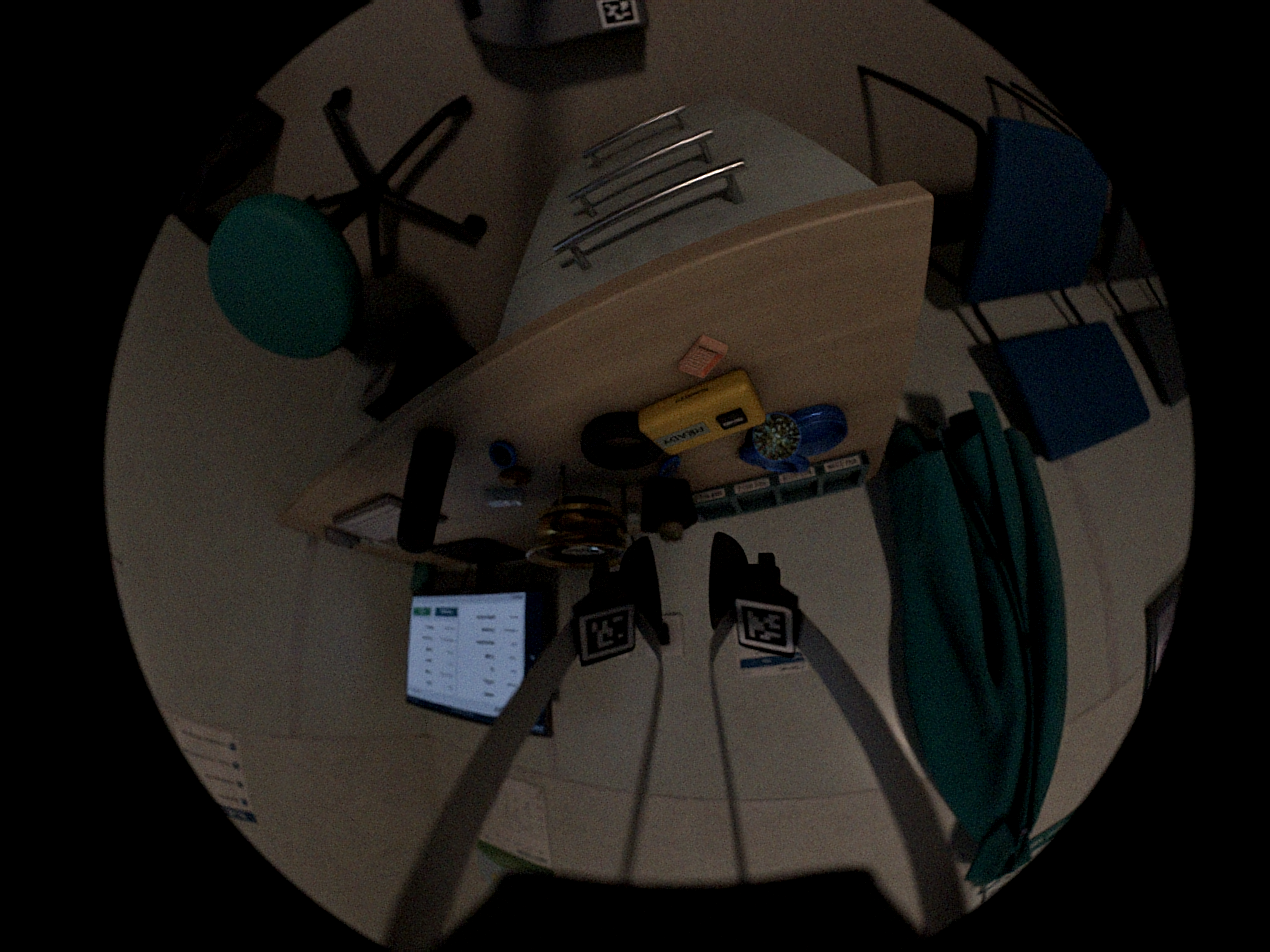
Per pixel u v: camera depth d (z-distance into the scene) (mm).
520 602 699
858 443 461
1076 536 366
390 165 482
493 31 274
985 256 419
